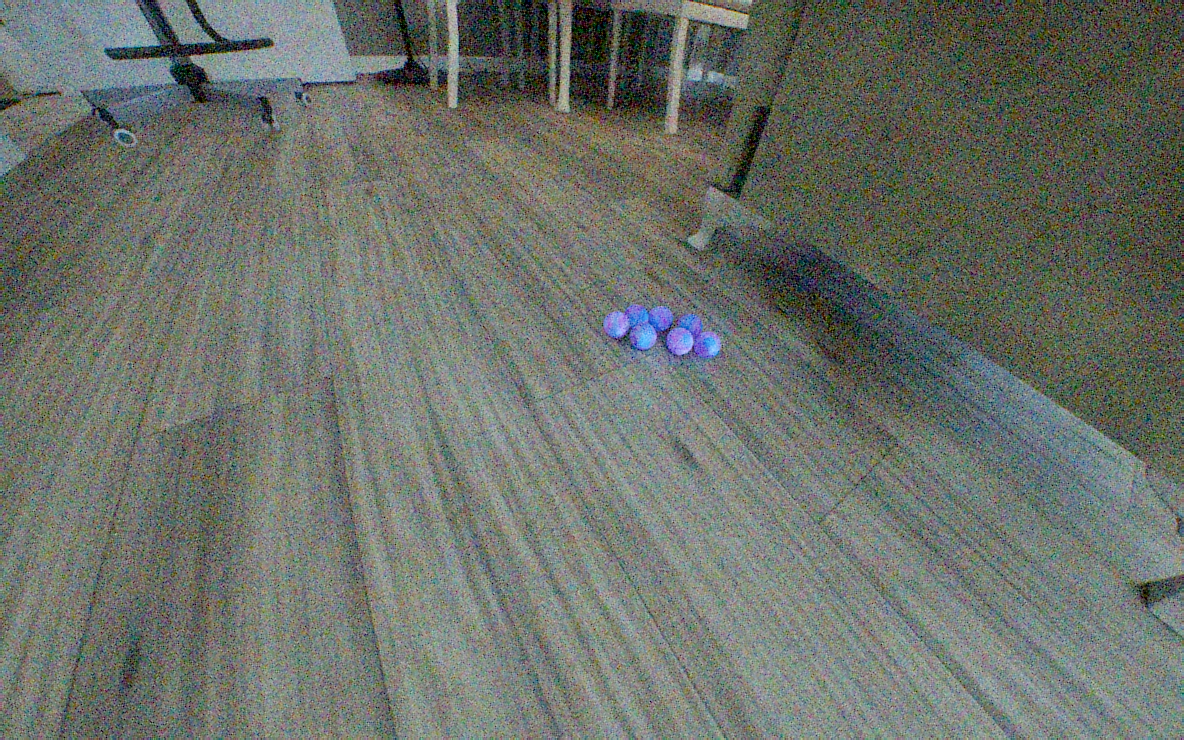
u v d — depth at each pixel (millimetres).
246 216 610
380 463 326
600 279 570
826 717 231
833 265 709
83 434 303
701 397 425
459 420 368
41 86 1088
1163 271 240
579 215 723
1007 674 255
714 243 675
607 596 274
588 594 273
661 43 2446
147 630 218
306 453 322
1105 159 245
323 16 1312
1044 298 304
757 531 321
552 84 1405
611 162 987
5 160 668
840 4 351
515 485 328
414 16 1682
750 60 463
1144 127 224
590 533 306
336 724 203
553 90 1423
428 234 616
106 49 697
